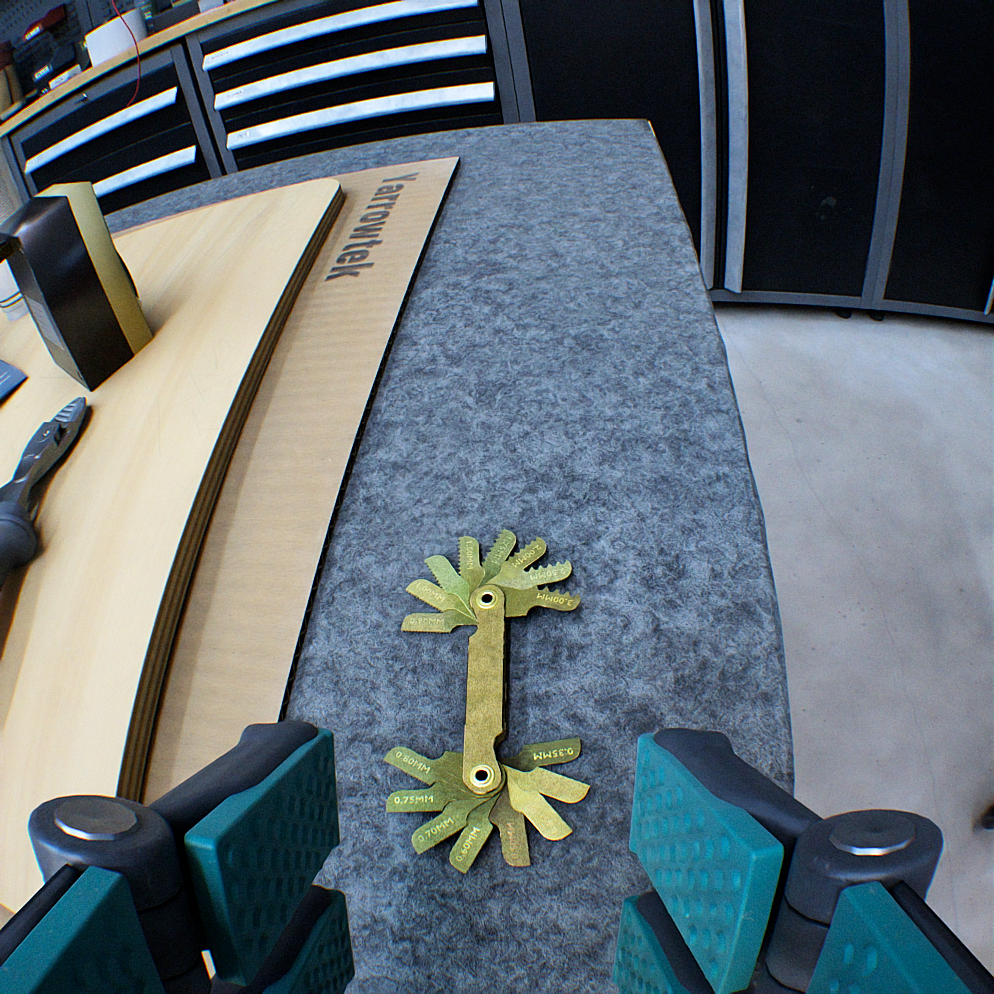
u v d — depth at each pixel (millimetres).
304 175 431
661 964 69
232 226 354
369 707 173
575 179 358
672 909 67
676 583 185
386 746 165
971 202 1091
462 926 131
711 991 59
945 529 1054
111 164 1252
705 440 217
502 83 1118
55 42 1295
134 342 275
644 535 197
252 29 1012
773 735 151
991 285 1245
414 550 205
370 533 211
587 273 290
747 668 165
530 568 189
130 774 152
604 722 162
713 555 189
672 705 162
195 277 318
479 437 232
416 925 132
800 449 1231
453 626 184
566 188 351
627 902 90
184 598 200
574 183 355
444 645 183
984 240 1156
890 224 1208
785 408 1306
